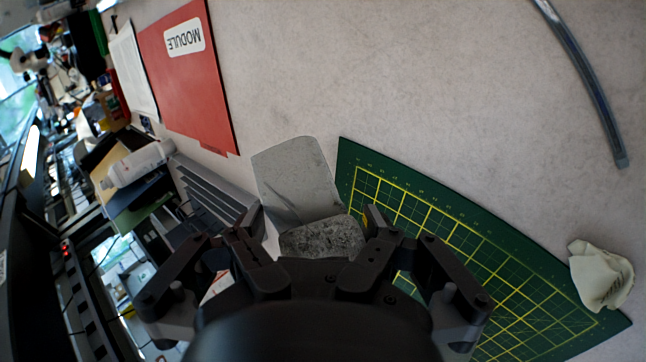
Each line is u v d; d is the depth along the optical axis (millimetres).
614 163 74
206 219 687
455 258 104
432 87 136
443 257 105
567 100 80
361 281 81
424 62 128
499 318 198
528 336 180
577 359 145
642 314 84
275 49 197
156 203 746
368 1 121
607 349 117
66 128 1052
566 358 153
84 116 780
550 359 169
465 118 134
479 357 246
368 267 91
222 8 196
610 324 108
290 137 264
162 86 389
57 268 823
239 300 86
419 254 121
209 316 80
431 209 194
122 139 685
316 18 152
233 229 128
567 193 107
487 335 220
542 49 74
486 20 86
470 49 103
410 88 147
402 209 217
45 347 414
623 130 62
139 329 3666
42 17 375
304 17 157
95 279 848
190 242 121
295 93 219
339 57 166
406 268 127
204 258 126
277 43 191
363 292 76
